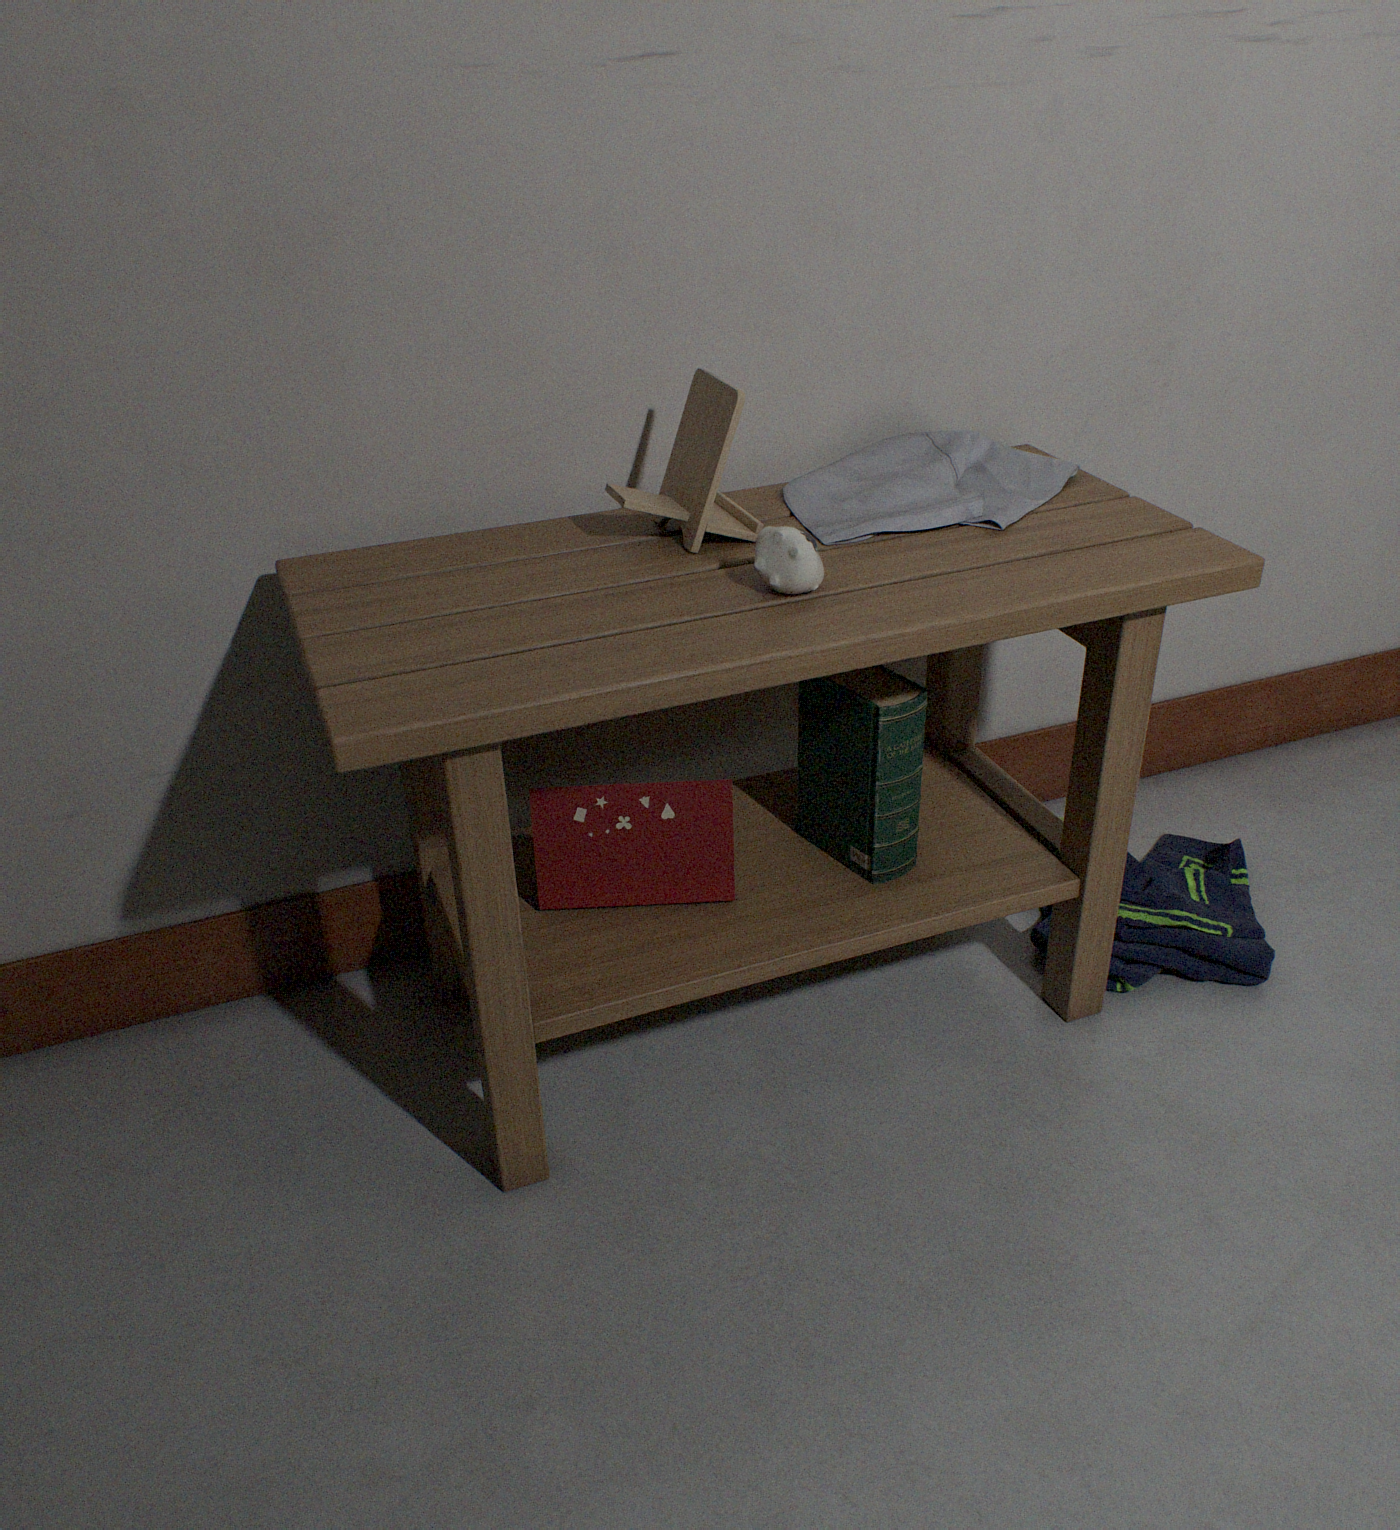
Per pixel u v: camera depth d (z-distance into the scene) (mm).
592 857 1147
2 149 951
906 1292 1016
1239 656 1607
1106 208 1270
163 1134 1182
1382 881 1444
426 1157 1147
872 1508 877
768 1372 963
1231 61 1246
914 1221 1073
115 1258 1069
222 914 1287
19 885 1205
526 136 1064
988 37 1156
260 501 1122
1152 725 1601
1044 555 1080
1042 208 1247
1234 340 1392
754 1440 919
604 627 979
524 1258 1054
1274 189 1325
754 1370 964
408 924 1361
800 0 1088
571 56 1048
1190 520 1483
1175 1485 884
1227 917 1327
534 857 1245
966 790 1322
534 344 1141
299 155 1015
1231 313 1375
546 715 890
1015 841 1243
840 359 1246
